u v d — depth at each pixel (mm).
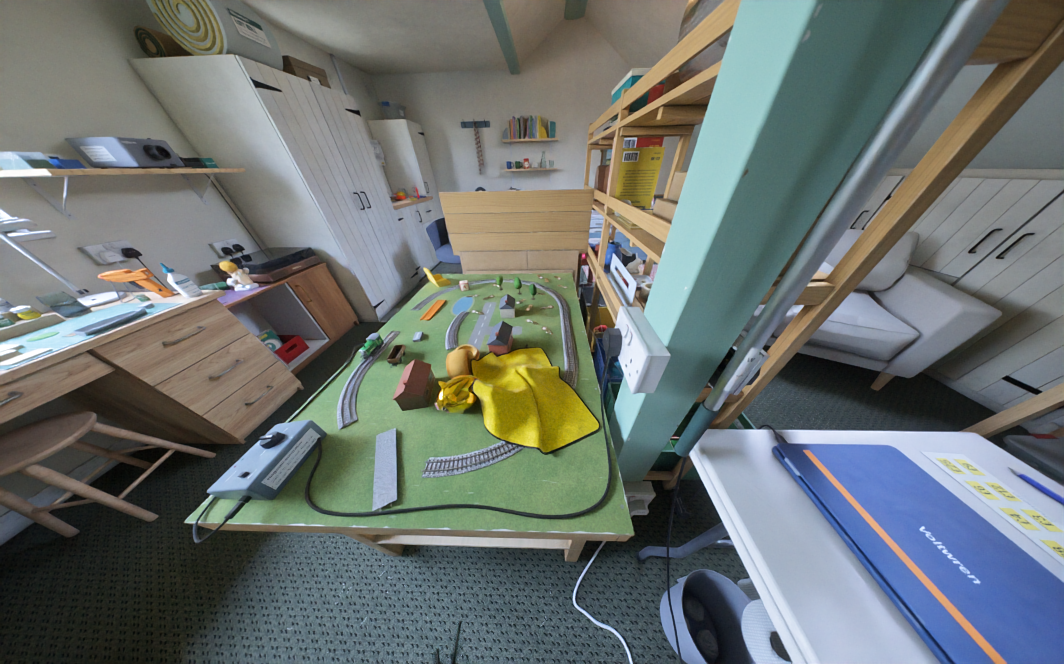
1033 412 1003
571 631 747
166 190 1376
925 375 1592
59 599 828
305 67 1671
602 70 2893
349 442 519
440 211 3838
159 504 1061
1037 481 411
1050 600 287
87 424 892
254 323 1754
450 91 3041
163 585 851
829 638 281
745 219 234
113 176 1207
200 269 1511
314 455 497
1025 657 255
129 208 1254
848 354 1465
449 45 2310
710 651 687
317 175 1656
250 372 1305
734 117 215
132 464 1140
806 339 507
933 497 377
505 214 1451
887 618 292
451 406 524
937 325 1220
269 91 1368
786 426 1308
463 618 774
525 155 3435
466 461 475
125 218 1242
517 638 739
